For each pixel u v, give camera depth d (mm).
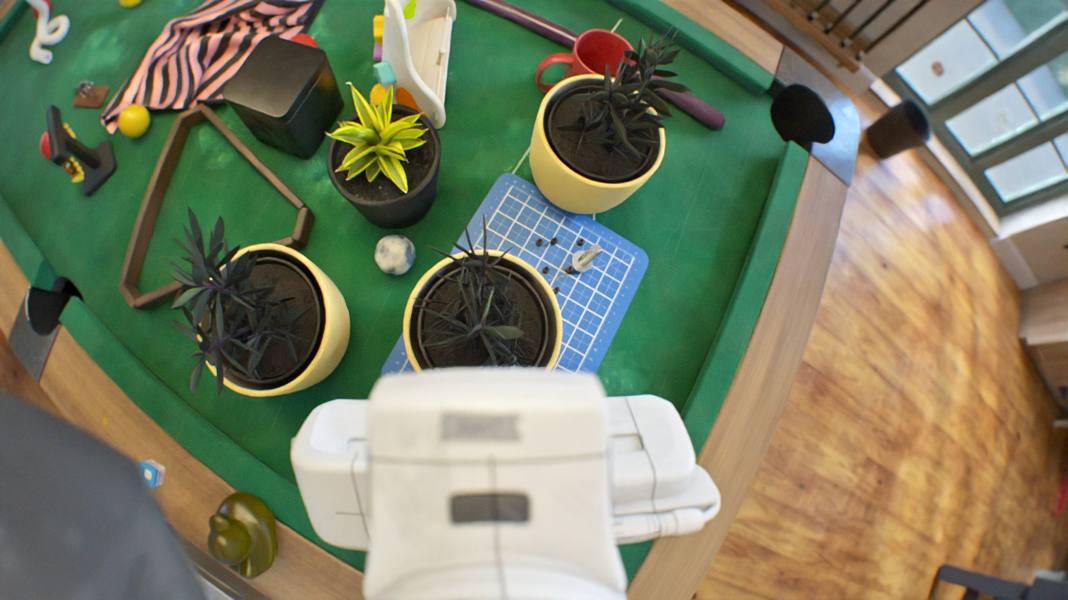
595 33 498
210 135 491
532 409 106
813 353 1461
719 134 609
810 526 1344
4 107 422
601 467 108
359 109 378
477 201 531
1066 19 699
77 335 381
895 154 1648
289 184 498
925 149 1754
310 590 385
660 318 542
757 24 1736
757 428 495
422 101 485
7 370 953
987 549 1496
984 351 1680
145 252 449
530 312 396
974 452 1560
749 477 483
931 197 1767
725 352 505
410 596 96
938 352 1596
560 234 537
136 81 471
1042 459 1715
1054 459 1760
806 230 559
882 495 1417
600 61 552
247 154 466
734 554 1284
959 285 1705
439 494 104
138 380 391
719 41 599
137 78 471
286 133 440
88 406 370
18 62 438
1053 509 1704
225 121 498
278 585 380
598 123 418
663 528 162
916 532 1421
